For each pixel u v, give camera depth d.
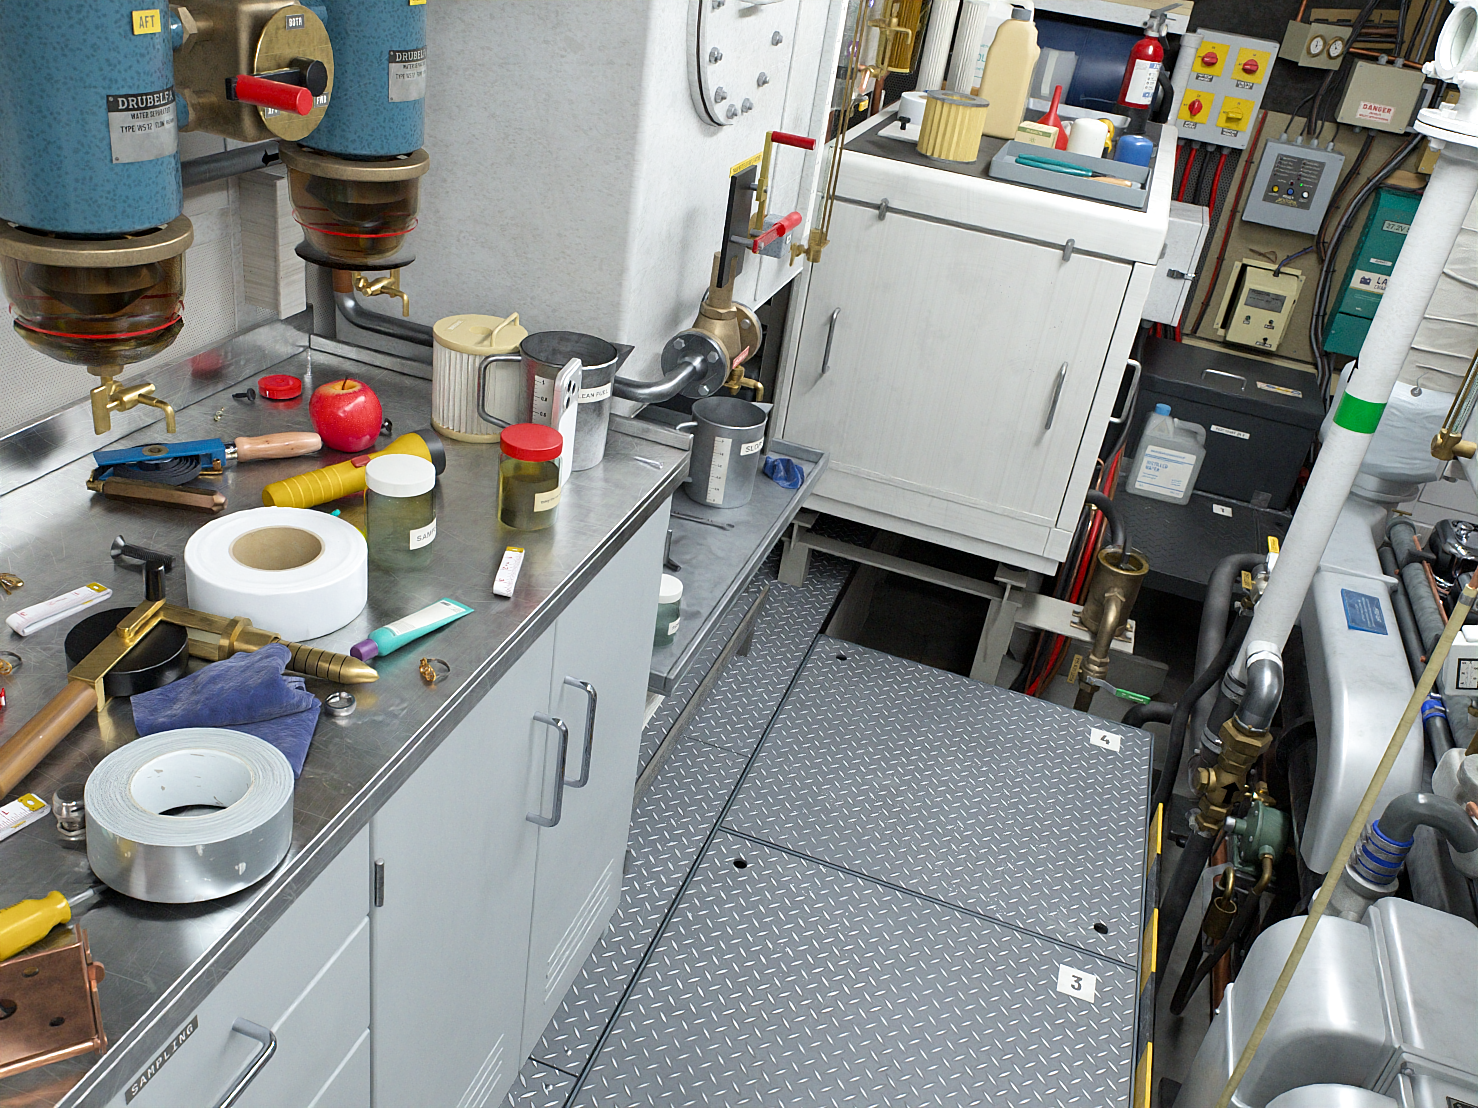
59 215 0.953
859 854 2.237
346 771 0.974
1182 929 2.702
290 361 1.641
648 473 1.501
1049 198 2.388
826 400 2.703
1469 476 1.281
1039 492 2.639
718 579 2.136
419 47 1.284
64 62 0.903
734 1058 1.824
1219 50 3.666
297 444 1.396
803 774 2.411
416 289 1.667
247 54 1.088
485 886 1.323
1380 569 2.511
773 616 2.894
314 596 1.098
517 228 1.582
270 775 0.887
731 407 2.404
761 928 2.051
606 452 1.535
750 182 1.685
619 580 1.479
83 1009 0.702
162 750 0.890
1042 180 2.426
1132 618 4.043
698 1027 1.862
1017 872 2.254
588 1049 1.802
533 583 1.250
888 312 2.576
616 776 1.712
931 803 2.389
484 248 1.609
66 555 1.178
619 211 1.529
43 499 1.259
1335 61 3.627
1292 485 3.780
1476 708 1.928
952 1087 1.833
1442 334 2.528
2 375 1.254
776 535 2.275
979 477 2.667
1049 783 2.494
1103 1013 1.995
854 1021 1.912
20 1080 0.713
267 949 0.909
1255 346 3.963
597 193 1.528
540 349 1.491
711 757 2.416
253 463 1.386
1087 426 2.543
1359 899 1.756
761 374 2.572
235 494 1.321
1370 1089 1.462
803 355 2.675
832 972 1.991
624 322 1.595
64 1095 0.709
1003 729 2.632
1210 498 3.848
